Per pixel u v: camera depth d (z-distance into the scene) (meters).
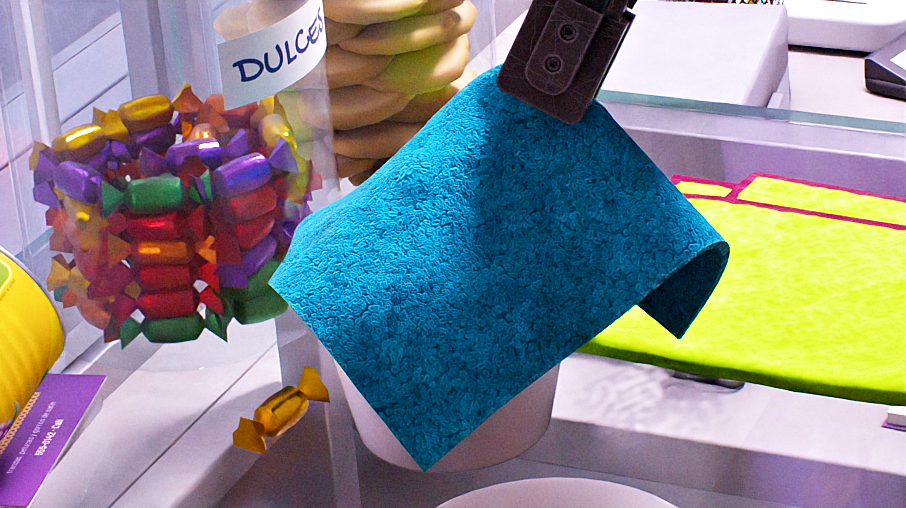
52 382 0.992
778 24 1.554
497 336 0.892
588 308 0.899
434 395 0.892
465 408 0.890
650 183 0.909
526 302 0.896
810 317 1.011
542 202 0.909
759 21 1.558
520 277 0.898
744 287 1.037
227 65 0.966
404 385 0.893
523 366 0.892
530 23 0.906
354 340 0.894
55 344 0.924
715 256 0.918
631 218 0.905
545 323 0.895
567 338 0.895
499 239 0.902
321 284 0.905
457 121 0.922
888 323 1.003
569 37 0.898
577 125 0.917
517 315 0.894
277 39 0.978
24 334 0.905
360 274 0.901
